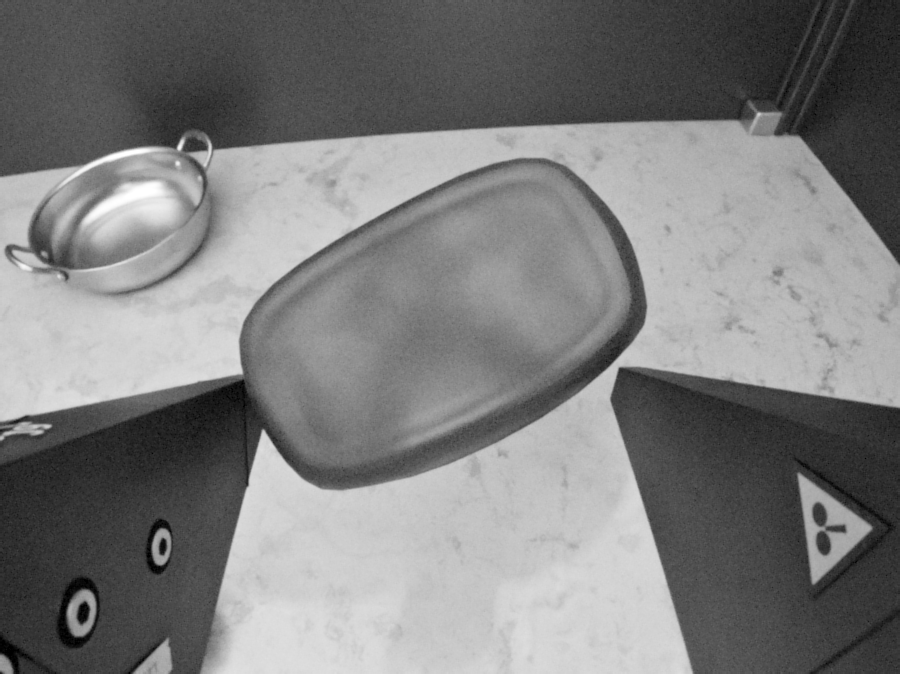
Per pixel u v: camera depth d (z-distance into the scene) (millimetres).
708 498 83
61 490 55
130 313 412
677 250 448
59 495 55
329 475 101
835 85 486
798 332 396
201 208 428
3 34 413
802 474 59
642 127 554
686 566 90
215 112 504
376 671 269
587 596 291
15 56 430
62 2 403
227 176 510
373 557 305
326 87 498
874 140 449
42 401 364
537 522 316
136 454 72
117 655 63
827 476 55
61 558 54
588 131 549
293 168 515
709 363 381
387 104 518
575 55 495
